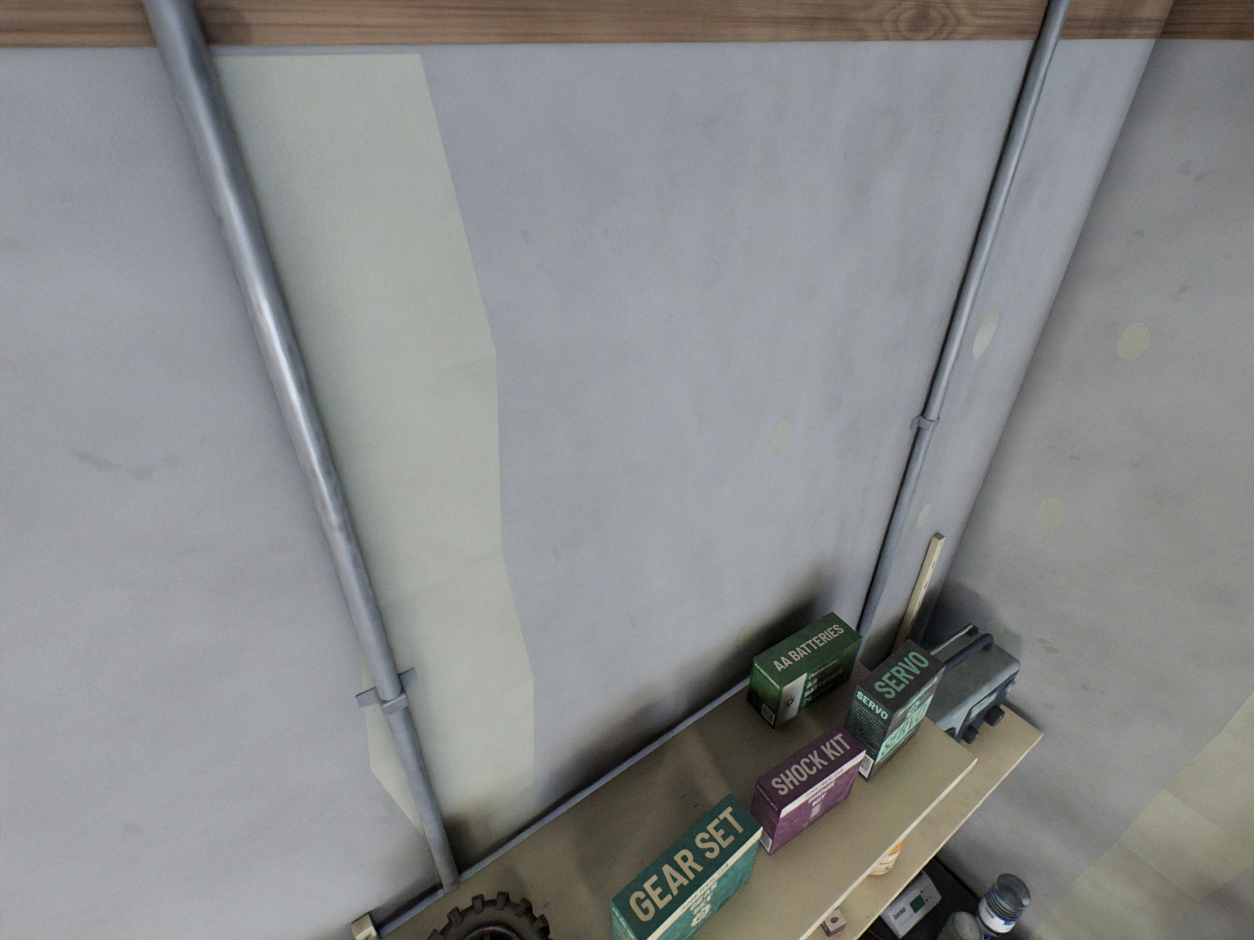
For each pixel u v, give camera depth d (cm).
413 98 33.8
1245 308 80.0
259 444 37.3
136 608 37.4
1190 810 105.0
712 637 81.7
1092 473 100.7
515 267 41.8
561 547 56.9
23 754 37.4
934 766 81.0
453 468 46.1
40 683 36.2
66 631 35.7
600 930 66.1
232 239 30.4
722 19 42.1
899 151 59.4
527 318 44.1
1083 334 95.5
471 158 37.0
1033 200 78.9
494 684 60.0
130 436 33.2
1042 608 114.8
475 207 38.4
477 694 59.2
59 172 27.2
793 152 51.6
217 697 43.3
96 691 38.3
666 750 82.6
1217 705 96.9
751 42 44.5
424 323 39.8
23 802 38.7
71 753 39.1
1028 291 90.2
